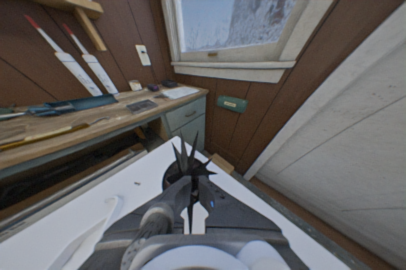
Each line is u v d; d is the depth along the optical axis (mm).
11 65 514
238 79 589
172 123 638
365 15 326
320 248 202
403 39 317
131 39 712
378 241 674
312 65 406
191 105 696
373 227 644
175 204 80
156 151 391
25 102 565
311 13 358
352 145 504
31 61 532
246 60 552
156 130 912
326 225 810
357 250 739
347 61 357
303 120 490
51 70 568
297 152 662
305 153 637
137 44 743
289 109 512
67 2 443
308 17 363
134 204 255
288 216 843
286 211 866
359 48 340
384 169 495
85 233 210
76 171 692
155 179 302
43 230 238
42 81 566
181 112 653
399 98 396
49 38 499
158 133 920
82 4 455
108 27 630
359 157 513
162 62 914
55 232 233
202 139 1105
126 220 55
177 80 1013
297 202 878
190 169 196
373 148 477
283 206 891
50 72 568
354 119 463
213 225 51
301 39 387
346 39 351
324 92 411
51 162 708
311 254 196
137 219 55
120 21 652
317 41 378
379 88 403
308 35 376
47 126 409
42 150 316
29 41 515
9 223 450
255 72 518
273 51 471
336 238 767
